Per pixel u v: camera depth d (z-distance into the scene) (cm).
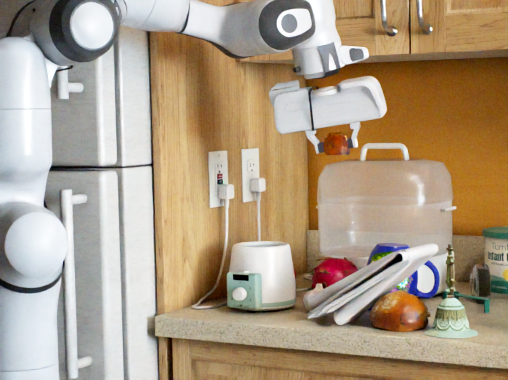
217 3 238.0
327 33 203.4
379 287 201.0
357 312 205.2
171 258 225.0
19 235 164.4
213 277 238.2
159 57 220.5
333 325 207.1
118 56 214.0
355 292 200.6
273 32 196.2
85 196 211.5
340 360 205.3
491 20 216.0
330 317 215.0
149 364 223.2
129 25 184.9
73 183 213.2
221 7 205.4
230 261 225.9
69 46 169.9
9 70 169.9
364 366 203.0
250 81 249.9
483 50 217.3
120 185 215.8
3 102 169.7
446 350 191.4
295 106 209.3
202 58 233.4
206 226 235.6
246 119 248.7
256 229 253.1
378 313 201.6
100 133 209.7
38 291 170.0
